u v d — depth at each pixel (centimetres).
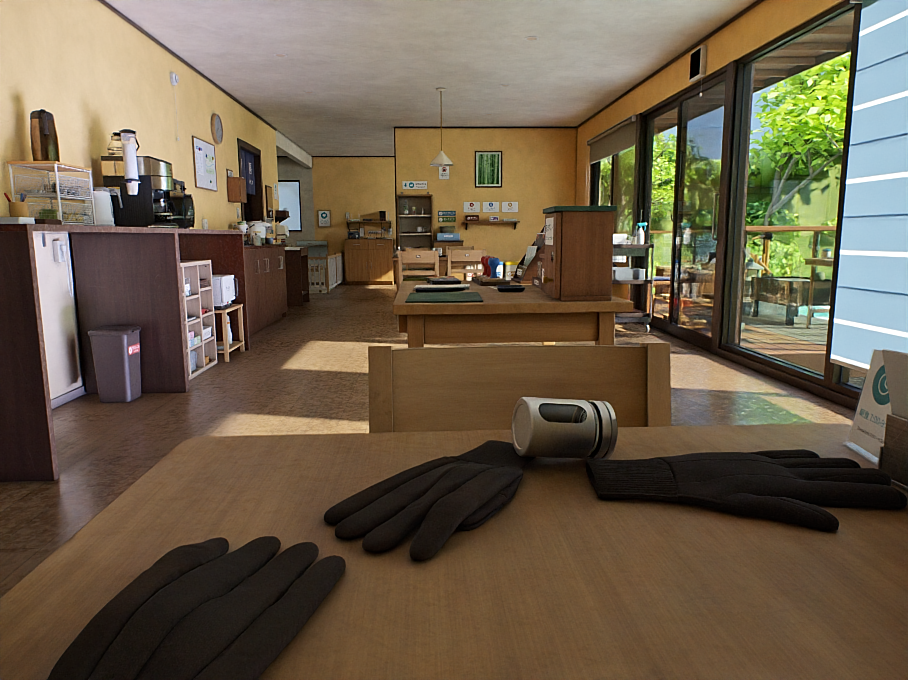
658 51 569.4
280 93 724.7
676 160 602.0
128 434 321.7
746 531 50.2
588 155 902.4
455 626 38.2
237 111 762.8
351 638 37.2
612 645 36.4
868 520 51.9
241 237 543.0
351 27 497.9
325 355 532.1
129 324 400.0
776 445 70.5
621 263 761.8
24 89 350.0
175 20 478.9
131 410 366.5
